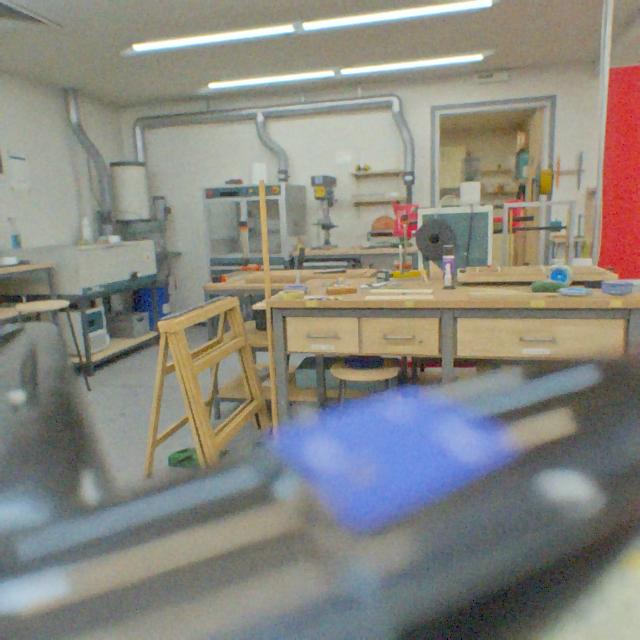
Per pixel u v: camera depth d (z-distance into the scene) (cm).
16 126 451.9
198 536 19.4
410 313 207.8
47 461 44.1
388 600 17.6
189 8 320.6
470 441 23.0
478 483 20.9
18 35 355.6
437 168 522.8
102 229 526.0
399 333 211.1
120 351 464.9
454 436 23.5
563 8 346.7
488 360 279.8
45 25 336.2
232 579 17.5
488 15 352.9
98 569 18.5
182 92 528.4
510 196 854.0
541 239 513.1
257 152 561.9
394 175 533.6
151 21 339.0
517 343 201.2
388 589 17.8
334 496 20.5
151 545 19.3
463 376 342.9
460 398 27.2
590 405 25.3
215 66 443.3
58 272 415.8
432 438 23.5
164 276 615.1
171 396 371.7
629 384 27.1
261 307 224.7
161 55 408.6
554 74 484.3
